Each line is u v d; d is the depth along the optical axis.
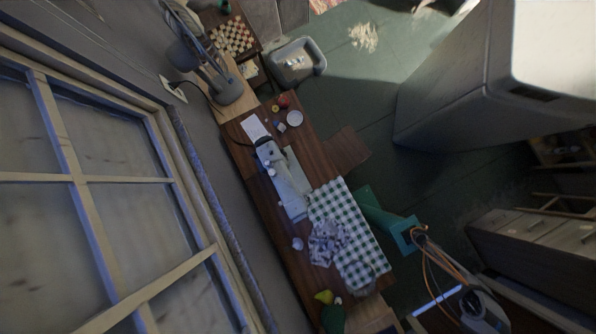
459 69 0.915
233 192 0.741
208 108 0.963
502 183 1.591
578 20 0.690
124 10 0.629
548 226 1.094
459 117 0.942
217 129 0.934
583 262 0.861
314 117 1.655
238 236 0.607
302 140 0.854
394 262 1.518
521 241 1.107
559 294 1.044
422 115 1.178
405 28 1.753
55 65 0.345
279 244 0.803
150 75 0.581
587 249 0.871
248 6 1.275
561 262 0.951
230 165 0.857
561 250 0.927
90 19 0.447
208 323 0.426
